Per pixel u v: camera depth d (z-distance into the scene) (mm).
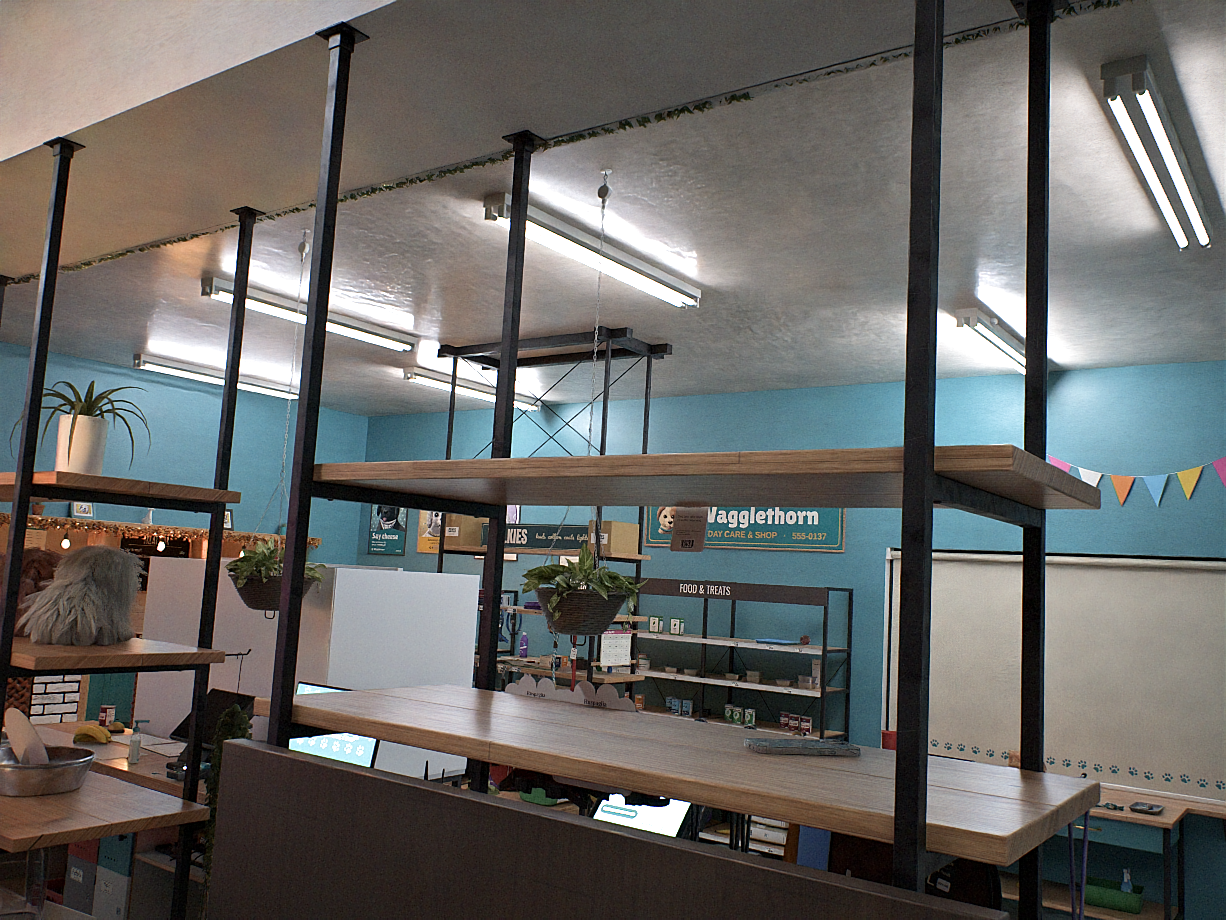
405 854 1311
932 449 1072
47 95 2315
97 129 2200
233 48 1891
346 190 2475
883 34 1648
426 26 1704
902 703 1040
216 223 2777
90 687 10526
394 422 10432
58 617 2368
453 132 2112
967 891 1457
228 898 1505
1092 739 6420
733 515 8024
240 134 2183
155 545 11689
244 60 1865
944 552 7123
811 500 1500
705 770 1256
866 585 7338
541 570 3608
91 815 2290
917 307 1082
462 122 2062
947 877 1455
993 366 6740
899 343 6269
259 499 9600
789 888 1009
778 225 4349
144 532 8509
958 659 6956
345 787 1390
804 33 1659
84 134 2230
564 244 4476
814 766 1329
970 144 3468
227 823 1527
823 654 6971
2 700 2152
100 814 2302
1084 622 6535
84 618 2385
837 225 4309
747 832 1697
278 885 1445
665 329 6256
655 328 6245
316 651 4794
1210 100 3077
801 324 5953
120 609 2474
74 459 2534
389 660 5049
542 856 1186
